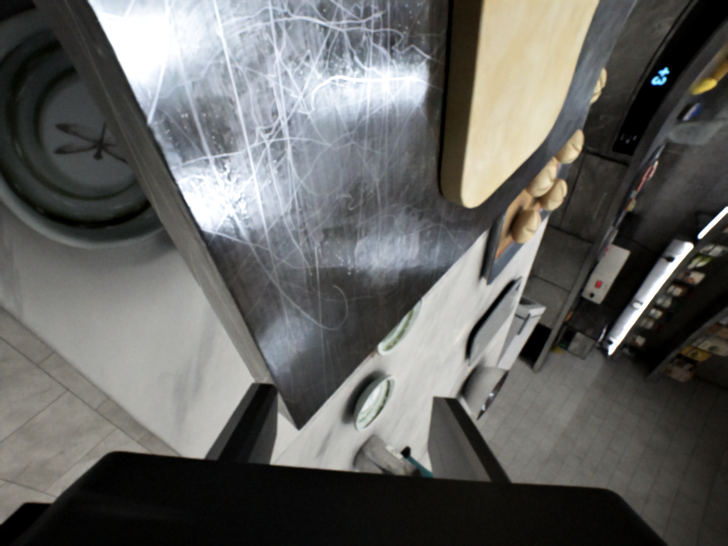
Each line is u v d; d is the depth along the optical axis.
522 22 0.151
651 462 2.974
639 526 0.064
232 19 0.084
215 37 0.083
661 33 1.669
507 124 0.185
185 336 0.285
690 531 2.742
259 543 0.057
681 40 1.656
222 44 0.085
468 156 0.170
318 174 0.125
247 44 0.089
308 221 0.132
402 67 0.131
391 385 0.631
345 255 0.159
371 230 0.164
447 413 0.122
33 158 0.162
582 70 0.270
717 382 3.254
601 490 0.070
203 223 0.102
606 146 2.024
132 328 0.249
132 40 0.072
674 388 3.285
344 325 0.186
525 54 0.165
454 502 0.066
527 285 3.024
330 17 0.101
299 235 0.132
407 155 0.158
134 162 0.103
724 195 2.466
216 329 0.305
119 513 0.061
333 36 0.105
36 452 1.277
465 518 0.063
